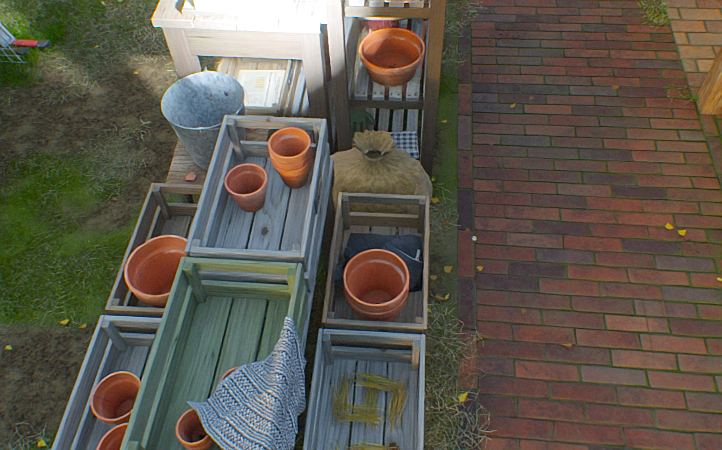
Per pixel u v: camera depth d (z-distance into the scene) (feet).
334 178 6.231
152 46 10.302
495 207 8.156
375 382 5.588
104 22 10.759
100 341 5.589
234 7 6.308
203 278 5.113
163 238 5.989
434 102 6.921
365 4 6.275
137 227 6.217
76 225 8.199
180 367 4.774
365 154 6.606
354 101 7.212
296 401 4.460
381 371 5.741
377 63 7.422
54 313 7.436
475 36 10.245
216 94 6.841
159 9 6.508
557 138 8.845
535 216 8.046
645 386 6.689
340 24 6.255
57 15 10.915
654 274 7.484
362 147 6.788
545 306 7.280
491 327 7.142
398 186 6.803
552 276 7.519
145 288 6.034
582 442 6.365
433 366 6.870
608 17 10.399
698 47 9.876
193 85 6.722
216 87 6.783
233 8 6.318
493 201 8.217
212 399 4.427
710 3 10.525
